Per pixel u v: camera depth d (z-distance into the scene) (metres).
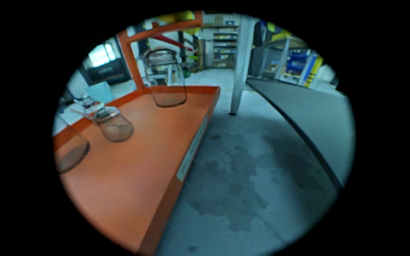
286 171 0.300
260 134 0.454
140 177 0.176
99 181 0.162
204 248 0.158
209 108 0.289
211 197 0.256
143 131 0.290
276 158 0.345
